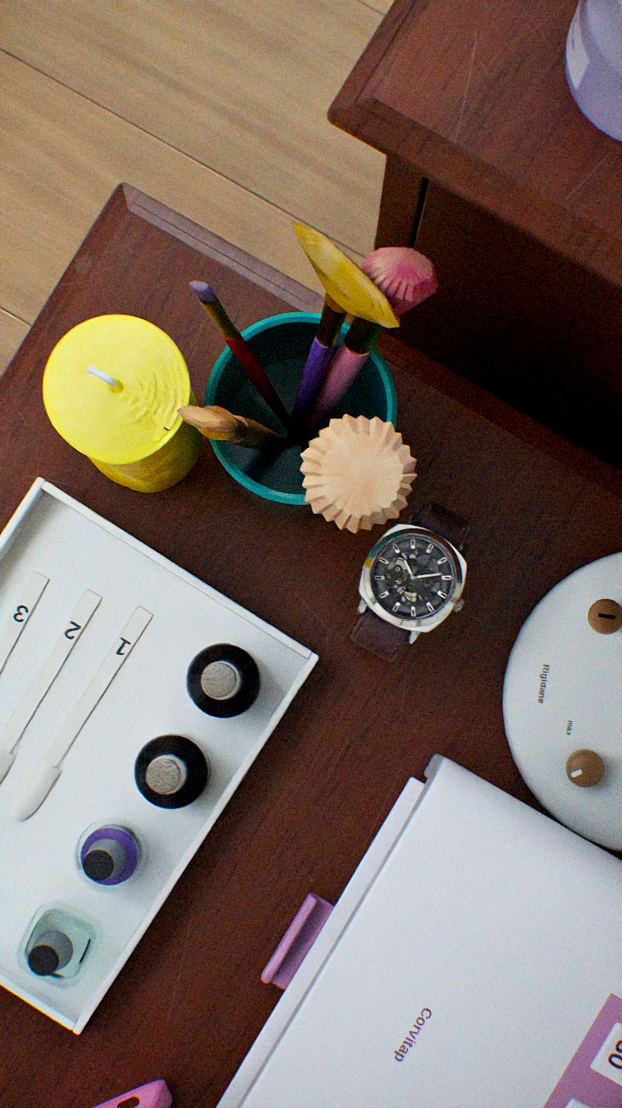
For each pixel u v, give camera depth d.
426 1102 0.839
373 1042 0.841
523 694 0.923
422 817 0.848
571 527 0.948
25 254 1.729
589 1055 0.839
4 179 1.733
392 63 0.719
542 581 0.946
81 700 0.938
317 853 0.938
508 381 1.093
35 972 0.857
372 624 0.881
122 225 0.959
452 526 0.885
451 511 0.898
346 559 0.948
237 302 0.956
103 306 0.957
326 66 1.738
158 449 0.812
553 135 0.717
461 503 0.949
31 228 1.730
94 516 0.928
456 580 0.874
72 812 0.936
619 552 0.937
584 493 0.949
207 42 1.740
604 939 0.843
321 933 0.929
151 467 0.860
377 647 0.888
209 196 1.731
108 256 0.958
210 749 0.938
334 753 0.942
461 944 0.844
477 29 0.720
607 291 0.809
